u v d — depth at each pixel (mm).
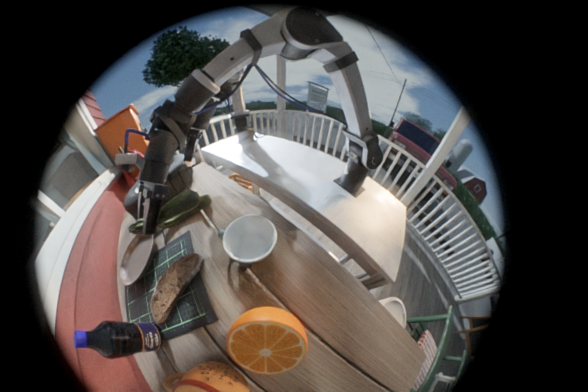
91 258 121
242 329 107
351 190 285
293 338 102
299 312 179
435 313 456
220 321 173
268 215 280
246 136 476
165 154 124
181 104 81
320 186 300
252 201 306
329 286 198
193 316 170
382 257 192
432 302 546
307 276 210
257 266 222
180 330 153
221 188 344
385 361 97
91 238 138
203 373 79
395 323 135
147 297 178
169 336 143
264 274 215
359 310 168
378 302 168
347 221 239
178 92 63
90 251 124
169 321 159
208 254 236
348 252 250
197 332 158
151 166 116
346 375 105
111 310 125
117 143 251
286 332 103
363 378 91
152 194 114
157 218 152
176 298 177
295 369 127
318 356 136
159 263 221
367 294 181
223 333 162
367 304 171
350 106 107
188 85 59
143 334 97
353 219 242
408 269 838
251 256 226
